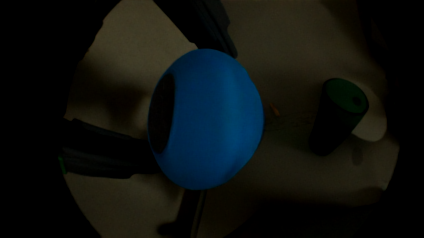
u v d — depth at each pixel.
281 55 0.379
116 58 0.112
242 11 0.339
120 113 0.132
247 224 0.058
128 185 0.111
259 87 0.353
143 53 0.176
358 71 0.166
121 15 0.079
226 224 0.122
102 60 0.082
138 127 0.168
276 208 0.115
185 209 0.214
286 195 0.124
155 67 0.214
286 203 0.114
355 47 0.172
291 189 0.127
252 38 0.421
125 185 0.105
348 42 0.192
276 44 0.386
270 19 0.338
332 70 0.242
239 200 0.151
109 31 0.071
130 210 0.086
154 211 0.133
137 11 0.116
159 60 0.225
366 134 0.073
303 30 0.305
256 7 0.308
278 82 0.329
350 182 0.067
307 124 0.190
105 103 0.101
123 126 0.136
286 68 0.353
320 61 0.286
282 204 0.116
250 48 0.441
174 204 0.191
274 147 0.196
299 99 0.243
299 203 0.103
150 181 0.160
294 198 0.113
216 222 0.129
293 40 0.346
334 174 0.098
